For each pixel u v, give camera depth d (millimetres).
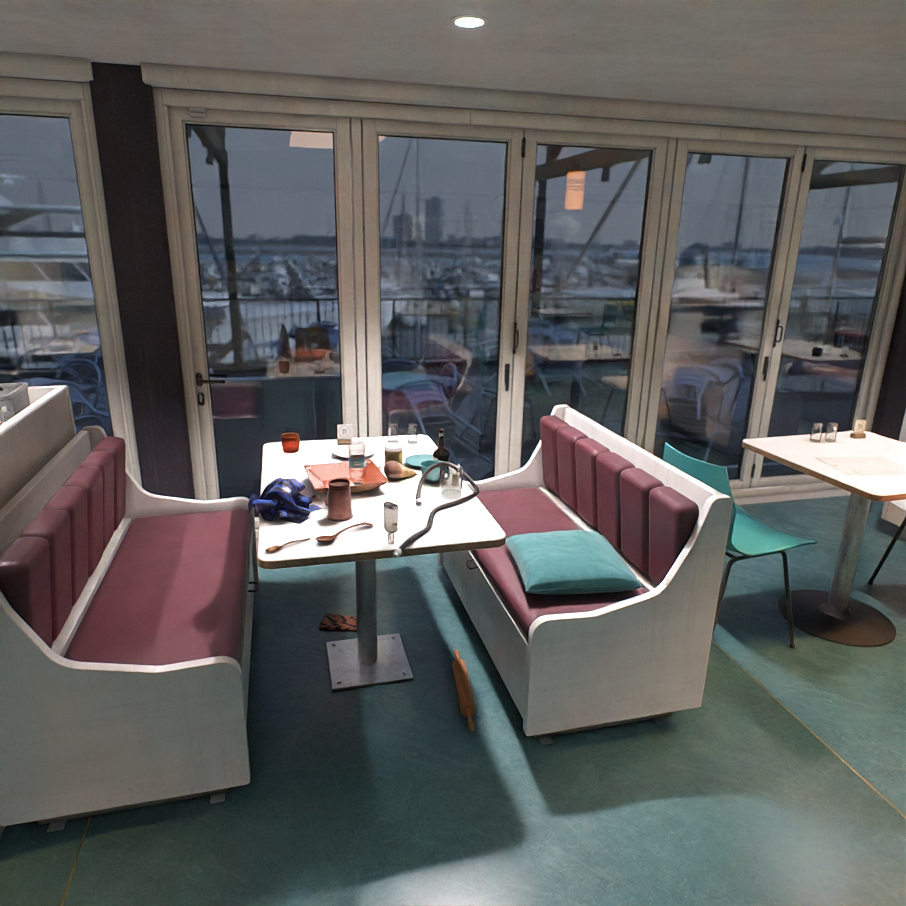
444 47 2442
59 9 2106
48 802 1711
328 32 2290
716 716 2279
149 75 2741
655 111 3301
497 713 2275
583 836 1807
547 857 1743
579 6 1999
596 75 2804
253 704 2298
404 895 1635
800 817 1880
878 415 4328
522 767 2042
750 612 2935
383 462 2529
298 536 1883
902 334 4158
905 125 3664
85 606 2056
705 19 2093
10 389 2419
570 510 2857
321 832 1805
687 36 2265
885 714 2304
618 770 2037
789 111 3466
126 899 1613
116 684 1661
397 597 3007
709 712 2298
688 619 2062
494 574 2299
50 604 1750
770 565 3374
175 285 3099
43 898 1612
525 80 2911
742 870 1717
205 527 2596
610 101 3232
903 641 2737
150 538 2493
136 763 1740
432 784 1972
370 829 1817
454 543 1859
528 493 3011
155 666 1700
